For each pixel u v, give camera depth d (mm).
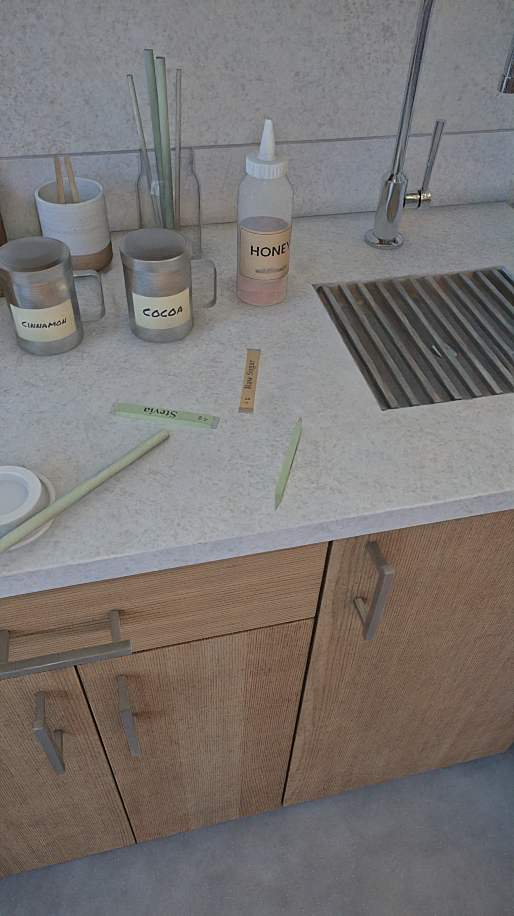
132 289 663
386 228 851
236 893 1130
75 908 1108
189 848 1176
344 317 749
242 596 624
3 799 832
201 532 522
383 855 1178
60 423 607
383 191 824
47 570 497
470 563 681
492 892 1143
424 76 843
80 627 597
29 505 511
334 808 1230
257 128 840
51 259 622
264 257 712
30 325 651
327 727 916
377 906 1123
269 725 863
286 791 1077
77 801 895
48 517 510
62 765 702
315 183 892
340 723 917
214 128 828
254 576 605
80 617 586
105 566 510
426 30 702
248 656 713
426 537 626
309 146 855
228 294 774
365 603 690
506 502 578
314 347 704
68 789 858
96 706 713
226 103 810
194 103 802
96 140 806
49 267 615
